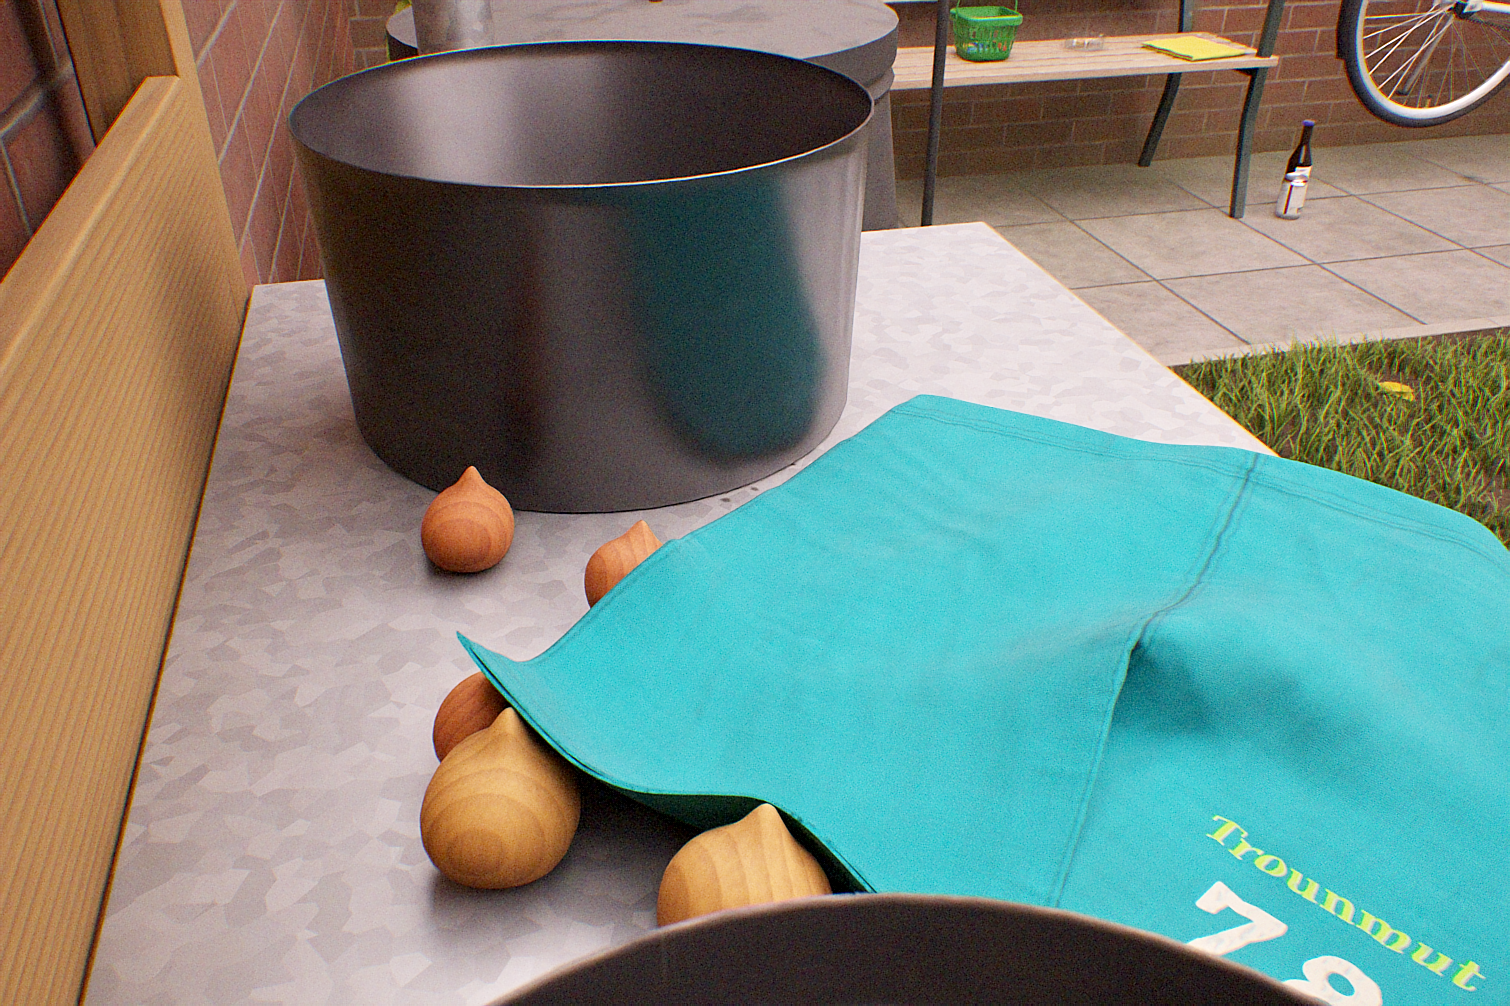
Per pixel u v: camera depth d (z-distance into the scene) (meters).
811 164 0.425
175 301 0.480
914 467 0.484
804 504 0.459
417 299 0.424
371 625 0.401
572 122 0.597
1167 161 3.816
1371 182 3.638
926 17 3.411
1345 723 0.336
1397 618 0.397
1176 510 0.447
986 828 0.319
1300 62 3.776
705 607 0.390
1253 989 0.131
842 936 0.141
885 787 0.335
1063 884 0.304
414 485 0.477
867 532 0.443
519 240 0.400
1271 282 2.957
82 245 0.368
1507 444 2.220
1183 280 2.967
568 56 0.583
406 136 0.555
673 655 0.373
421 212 0.403
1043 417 0.520
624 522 0.455
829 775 0.339
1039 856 0.310
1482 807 0.324
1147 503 0.448
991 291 0.649
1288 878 0.308
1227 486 0.463
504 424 0.441
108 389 0.375
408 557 0.435
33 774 0.278
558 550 0.439
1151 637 0.343
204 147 0.583
